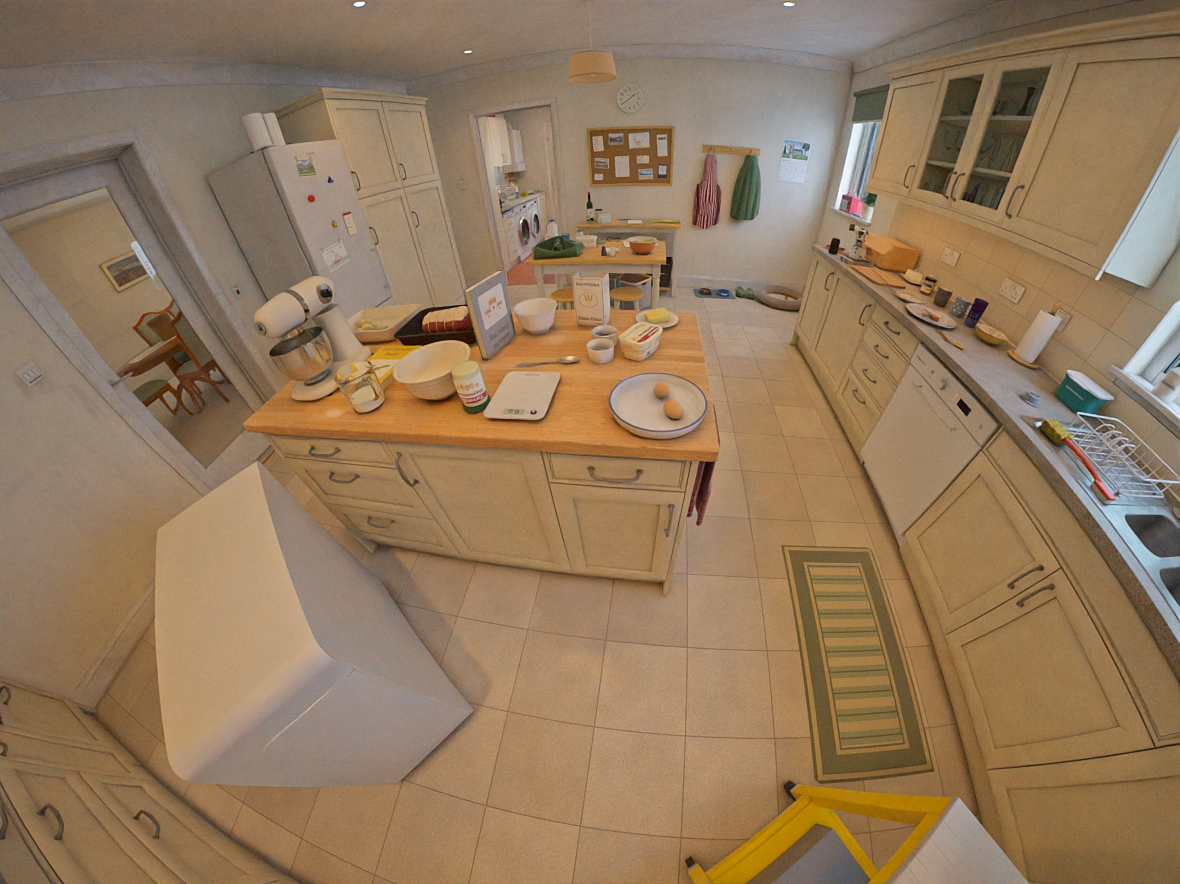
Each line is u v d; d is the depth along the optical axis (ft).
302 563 2.399
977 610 3.066
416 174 8.271
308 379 3.295
